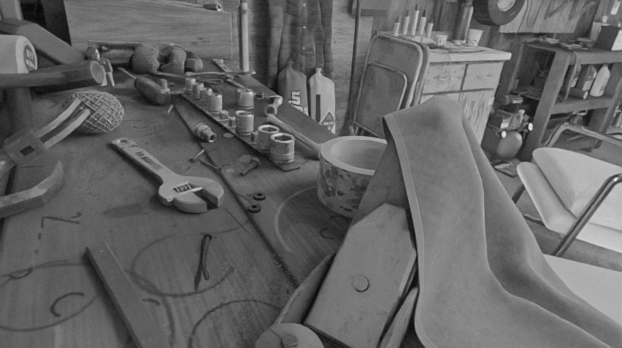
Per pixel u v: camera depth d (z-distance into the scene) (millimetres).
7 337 243
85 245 323
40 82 561
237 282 298
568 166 1765
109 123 504
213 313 270
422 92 2264
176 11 902
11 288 277
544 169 1870
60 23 953
